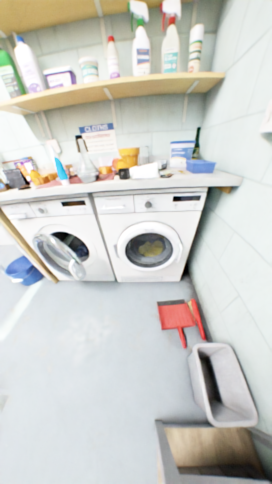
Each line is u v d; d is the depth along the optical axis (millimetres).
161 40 555
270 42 309
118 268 1008
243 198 499
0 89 683
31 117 789
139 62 531
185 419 513
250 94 401
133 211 661
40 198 639
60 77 570
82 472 415
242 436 406
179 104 734
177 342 766
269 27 309
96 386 627
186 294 1019
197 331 803
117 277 1101
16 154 945
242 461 366
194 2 473
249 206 470
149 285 1114
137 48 499
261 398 388
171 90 651
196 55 519
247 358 472
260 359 411
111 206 646
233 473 329
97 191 555
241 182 498
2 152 932
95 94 641
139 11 439
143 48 501
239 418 366
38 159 972
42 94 570
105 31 540
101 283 1164
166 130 831
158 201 618
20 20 493
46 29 535
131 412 545
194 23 508
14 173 594
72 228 779
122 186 536
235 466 354
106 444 469
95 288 1125
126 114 781
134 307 966
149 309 946
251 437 401
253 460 365
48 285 1179
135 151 690
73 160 978
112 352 748
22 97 574
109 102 742
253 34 354
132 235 718
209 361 650
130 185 532
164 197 603
